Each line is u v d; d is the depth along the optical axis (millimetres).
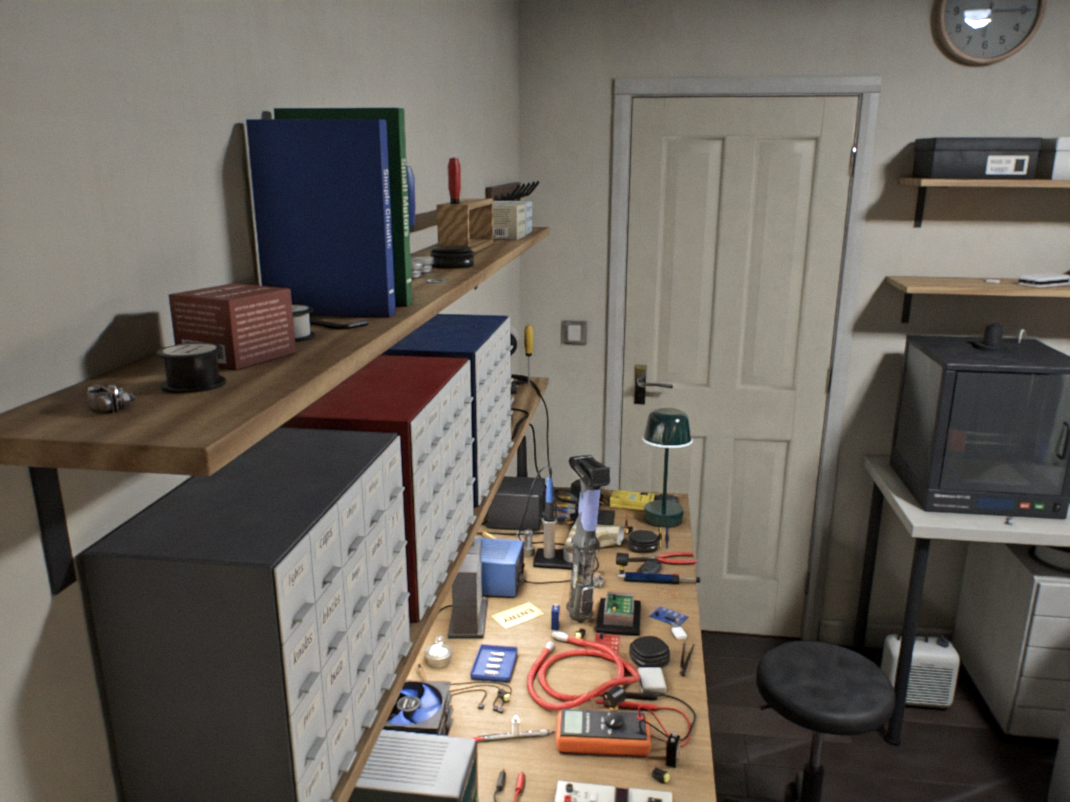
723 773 2487
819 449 2955
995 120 2576
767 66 2621
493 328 1564
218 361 723
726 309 2860
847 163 2672
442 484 1156
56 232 648
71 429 562
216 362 668
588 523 1657
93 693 715
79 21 663
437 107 1742
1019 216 2645
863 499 2984
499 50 2380
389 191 935
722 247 2802
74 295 671
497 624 1711
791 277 2803
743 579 3142
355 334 864
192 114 829
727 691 2869
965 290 2495
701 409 2973
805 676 2035
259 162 923
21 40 604
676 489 3078
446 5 1779
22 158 610
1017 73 2531
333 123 899
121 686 709
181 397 637
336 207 925
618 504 2281
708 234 2803
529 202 1991
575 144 2770
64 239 657
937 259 2716
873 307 2788
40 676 651
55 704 669
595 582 1858
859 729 1895
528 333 2171
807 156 2691
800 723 1926
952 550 2992
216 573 662
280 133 910
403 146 979
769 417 2947
